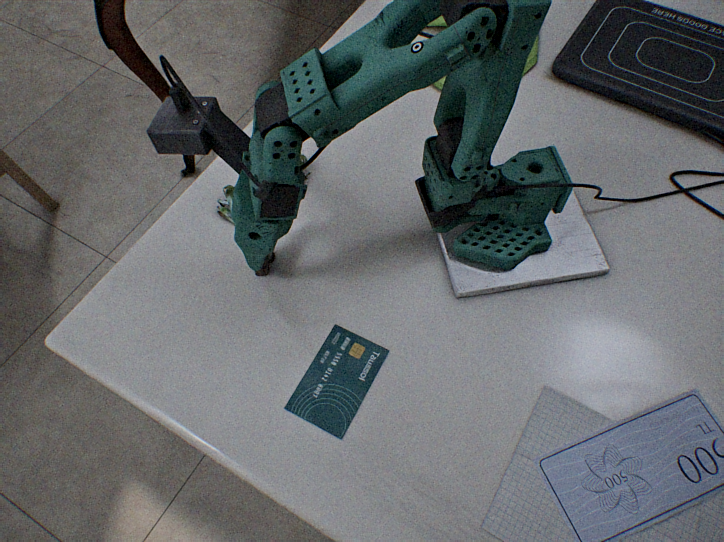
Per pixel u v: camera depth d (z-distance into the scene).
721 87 0.610
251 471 0.429
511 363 0.470
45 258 1.603
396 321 0.492
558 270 0.505
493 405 0.452
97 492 1.276
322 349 0.479
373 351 0.477
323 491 0.421
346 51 0.347
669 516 0.401
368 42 0.340
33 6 2.210
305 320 0.494
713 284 0.505
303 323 0.493
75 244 1.626
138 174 1.757
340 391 0.459
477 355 0.474
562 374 0.465
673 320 0.488
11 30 2.135
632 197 0.557
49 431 1.349
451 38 0.308
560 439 0.437
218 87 1.954
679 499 0.407
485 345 0.479
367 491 0.421
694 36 0.654
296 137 0.349
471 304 0.499
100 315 0.500
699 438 0.433
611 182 0.567
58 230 1.652
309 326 0.491
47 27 2.141
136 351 0.482
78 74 2.001
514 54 0.332
